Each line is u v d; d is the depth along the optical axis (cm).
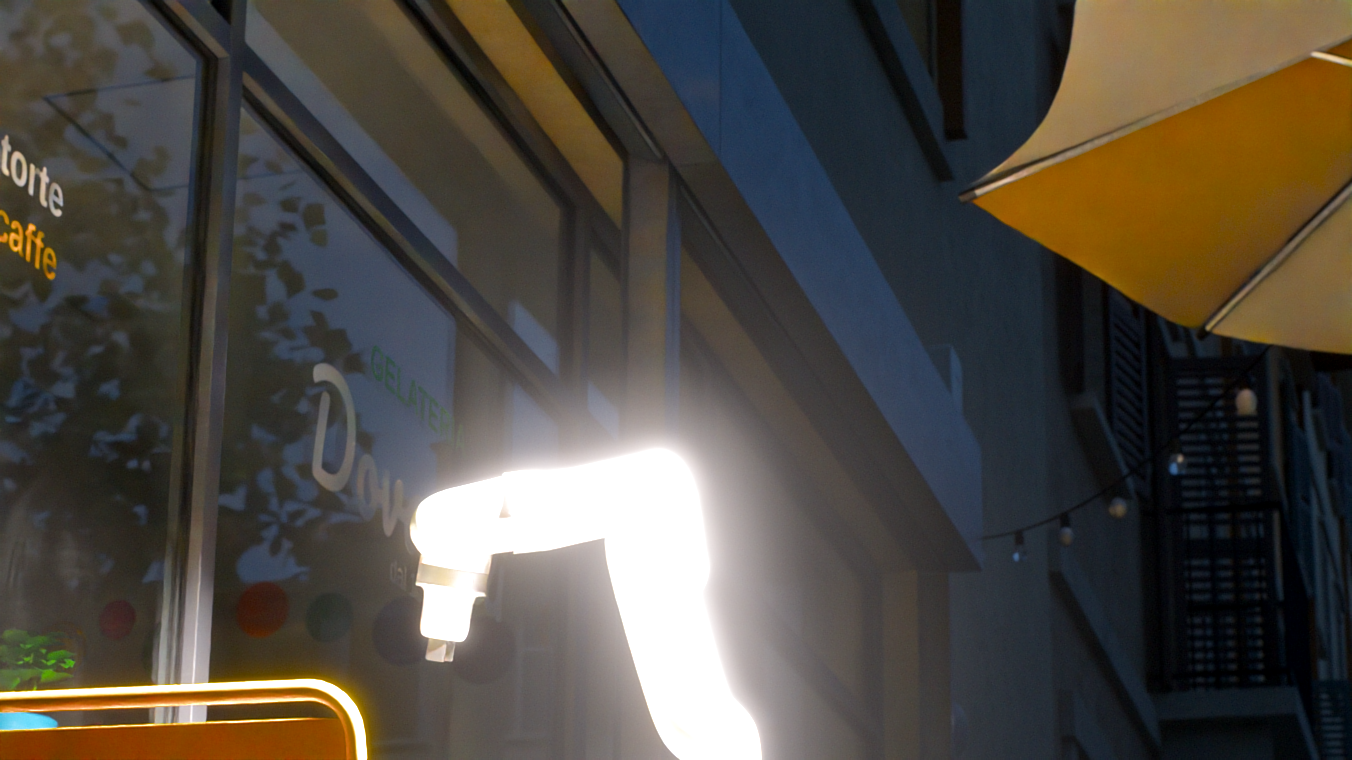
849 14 842.0
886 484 801.3
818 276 680.9
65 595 1045.0
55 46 667.4
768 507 950.3
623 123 583.5
